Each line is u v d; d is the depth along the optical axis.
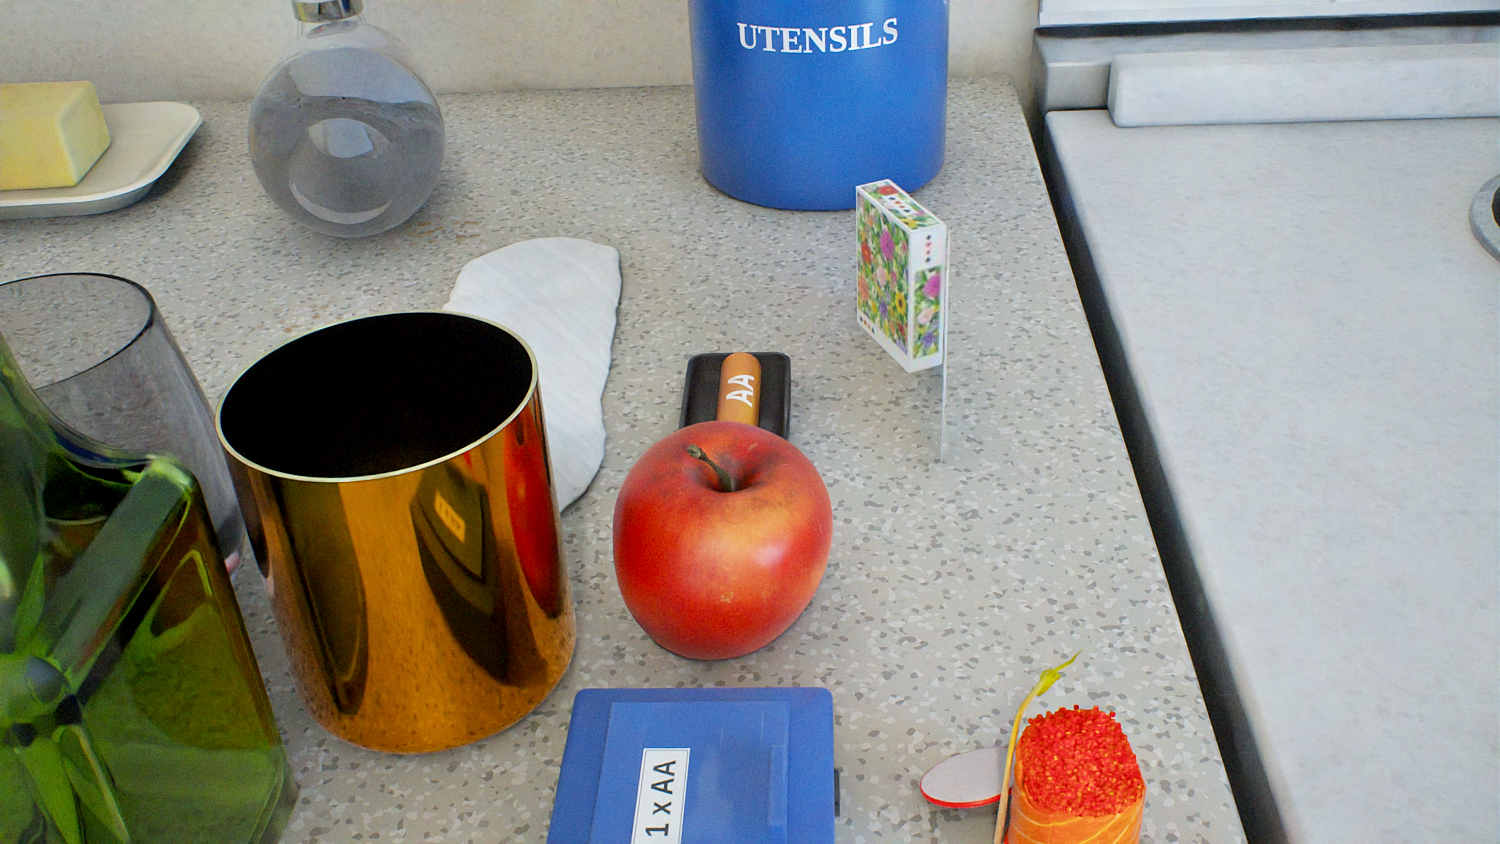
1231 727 0.401
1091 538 0.450
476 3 0.776
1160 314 0.557
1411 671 0.393
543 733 0.392
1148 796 0.364
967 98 0.755
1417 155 0.666
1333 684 0.390
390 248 0.642
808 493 0.395
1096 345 0.598
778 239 0.631
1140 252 0.600
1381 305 0.555
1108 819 0.321
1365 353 0.527
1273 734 0.376
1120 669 0.401
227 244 0.653
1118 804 0.321
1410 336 0.535
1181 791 0.364
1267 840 0.369
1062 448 0.490
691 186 0.681
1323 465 0.472
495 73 0.798
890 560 0.445
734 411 0.486
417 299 0.601
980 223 0.634
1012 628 0.417
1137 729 0.382
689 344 0.560
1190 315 0.556
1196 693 0.393
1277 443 0.483
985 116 0.734
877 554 0.448
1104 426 0.500
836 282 0.596
